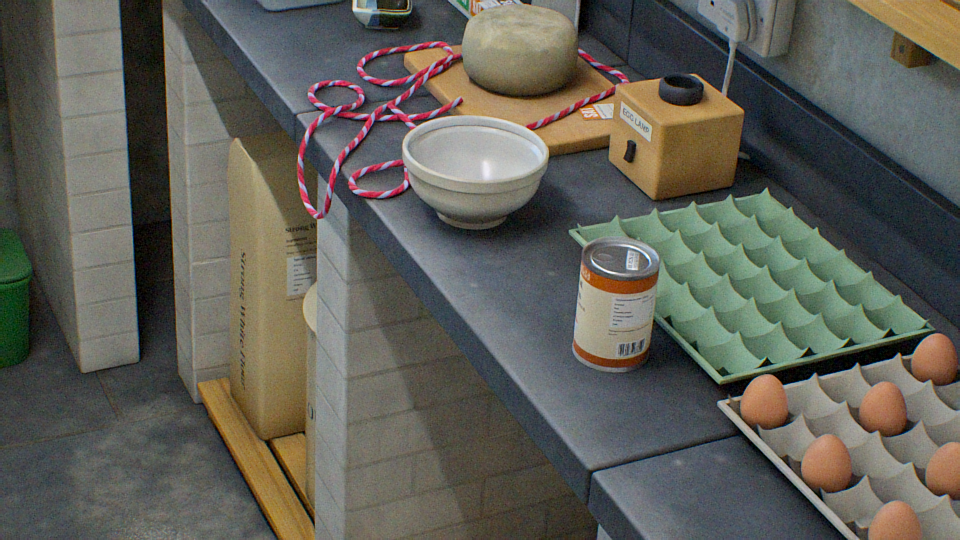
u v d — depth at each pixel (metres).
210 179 2.836
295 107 2.080
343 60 2.209
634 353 1.616
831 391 1.590
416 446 2.351
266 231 2.673
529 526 2.531
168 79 2.810
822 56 1.889
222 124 2.795
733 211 1.871
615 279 1.568
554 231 1.851
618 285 1.571
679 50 2.122
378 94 2.126
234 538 2.749
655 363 1.638
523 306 1.714
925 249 1.750
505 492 2.473
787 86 1.950
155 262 3.475
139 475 2.875
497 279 1.756
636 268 1.586
